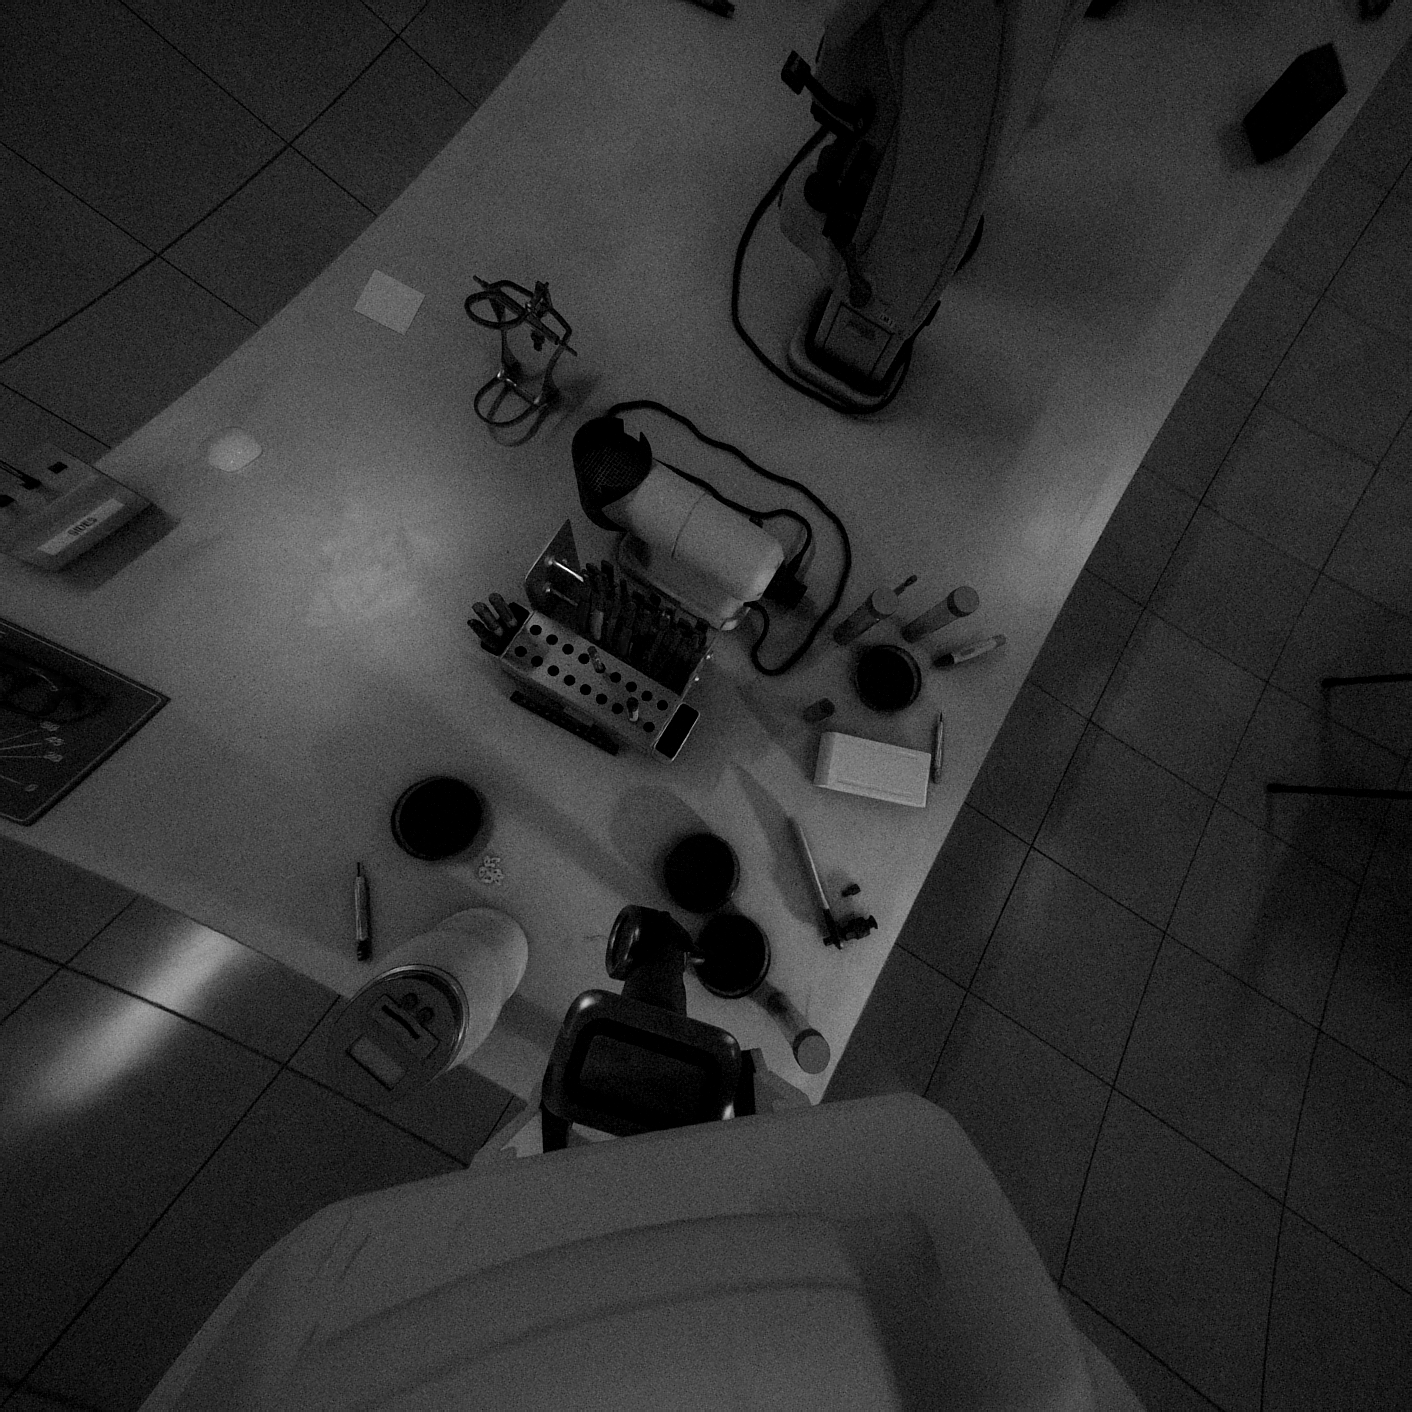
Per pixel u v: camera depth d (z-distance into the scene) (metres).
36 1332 1.050
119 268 1.347
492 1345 0.055
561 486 0.645
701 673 0.636
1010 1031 1.410
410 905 0.545
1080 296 0.828
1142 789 1.597
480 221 0.681
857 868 0.630
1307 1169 1.481
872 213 0.559
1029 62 0.471
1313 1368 1.402
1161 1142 1.430
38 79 1.387
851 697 0.665
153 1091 1.107
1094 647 1.652
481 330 0.659
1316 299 1.997
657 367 0.693
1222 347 1.914
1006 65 0.449
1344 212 2.063
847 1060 1.328
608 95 0.740
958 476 0.746
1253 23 0.941
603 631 0.587
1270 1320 1.404
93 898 1.139
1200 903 1.564
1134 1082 1.444
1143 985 1.494
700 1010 0.575
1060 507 0.765
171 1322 1.071
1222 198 0.893
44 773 0.515
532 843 0.573
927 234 0.547
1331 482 1.892
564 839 0.579
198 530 0.570
